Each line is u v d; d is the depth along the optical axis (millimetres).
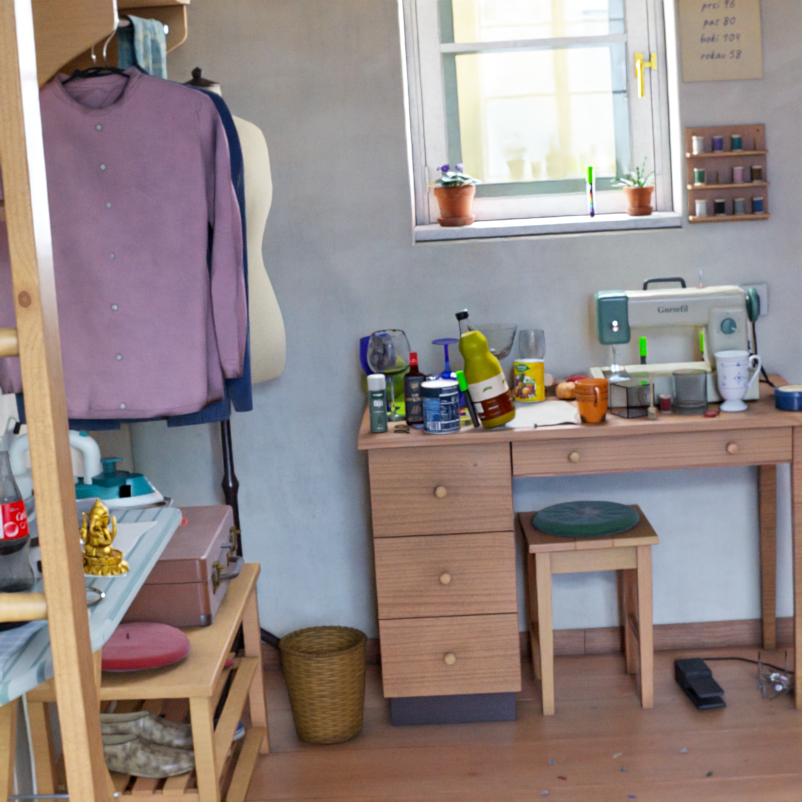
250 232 4086
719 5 4206
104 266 3097
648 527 4106
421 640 4039
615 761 3820
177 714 3625
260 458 4515
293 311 4432
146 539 2732
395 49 4284
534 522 4161
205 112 3025
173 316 3103
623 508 4188
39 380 1656
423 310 4410
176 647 3287
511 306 4394
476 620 4021
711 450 3909
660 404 3980
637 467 3928
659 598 4522
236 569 3675
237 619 3556
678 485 4458
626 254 4349
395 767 3883
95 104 3065
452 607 4019
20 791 3234
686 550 4491
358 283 4407
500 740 3998
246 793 3633
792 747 3809
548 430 3895
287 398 4478
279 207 4381
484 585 4003
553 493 4484
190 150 3037
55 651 1711
